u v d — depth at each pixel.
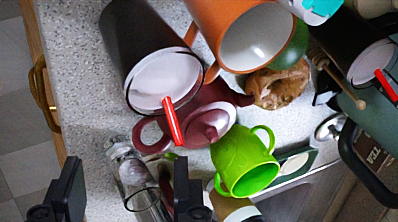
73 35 0.434
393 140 0.606
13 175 1.895
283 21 0.428
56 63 0.448
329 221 1.215
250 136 0.636
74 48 0.445
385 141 0.623
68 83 0.473
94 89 0.496
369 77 0.556
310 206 1.054
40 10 0.399
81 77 0.476
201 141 0.536
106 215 0.689
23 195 2.019
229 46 0.450
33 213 0.203
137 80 0.381
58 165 1.983
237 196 0.644
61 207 0.208
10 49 1.462
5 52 1.460
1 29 1.394
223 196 0.724
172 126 0.405
